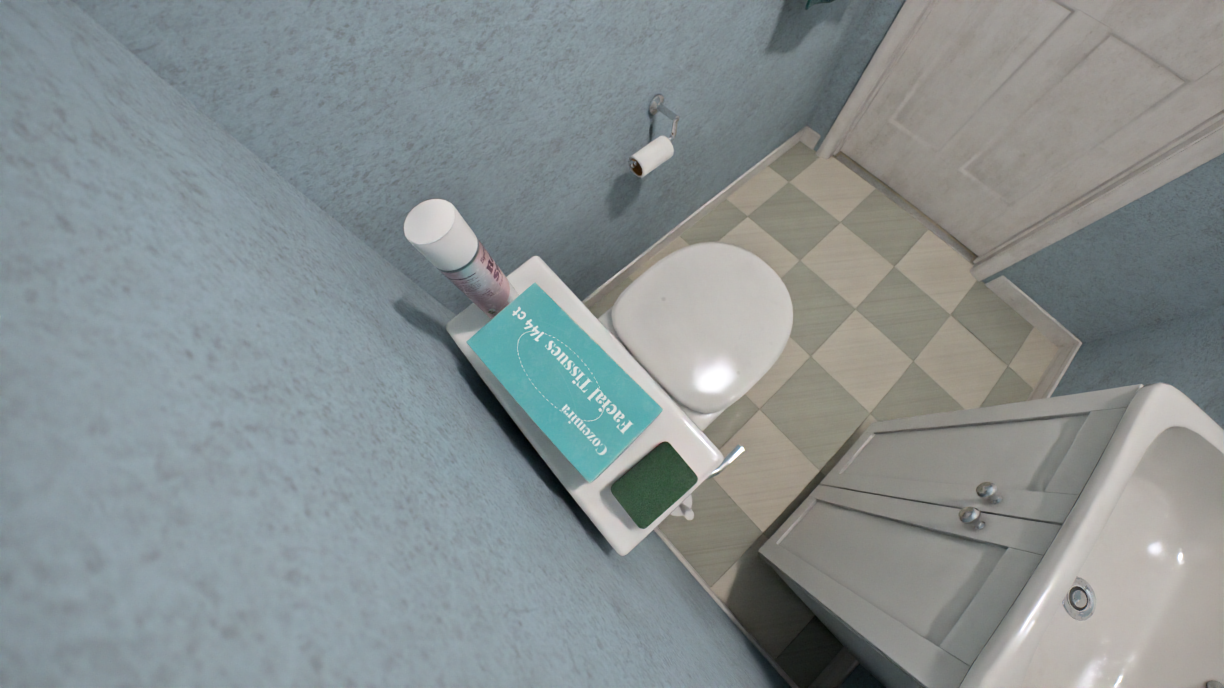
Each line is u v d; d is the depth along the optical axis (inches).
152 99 8.95
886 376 50.27
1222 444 15.54
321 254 13.58
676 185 45.30
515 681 6.29
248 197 10.90
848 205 59.80
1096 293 42.26
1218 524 16.81
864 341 52.06
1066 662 17.15
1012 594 15.54
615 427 15.04
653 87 28.84
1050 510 17.23
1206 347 30.88
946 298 53.75
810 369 51.08
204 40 10.52
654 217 47.97
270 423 5.80
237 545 3.95
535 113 23.16
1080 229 39.75
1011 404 26.18
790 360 51.62
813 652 39.94
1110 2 28.14
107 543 2.82
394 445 8.92
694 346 34.01
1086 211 37.94
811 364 51.31
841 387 50.07
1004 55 37.35
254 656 3.28
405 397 11.54
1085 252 40.71
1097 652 17.11
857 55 47.62
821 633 40.56
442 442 11.57
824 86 53.61
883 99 51.54
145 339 4.59
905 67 46.36
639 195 40.90
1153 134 31.32
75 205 4.70
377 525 6.38
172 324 5.20
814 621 41.03
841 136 58.04
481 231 28.00
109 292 4.47
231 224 8.88
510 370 15.98
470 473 11.70
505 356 16.20
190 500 3.80
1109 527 19.19
